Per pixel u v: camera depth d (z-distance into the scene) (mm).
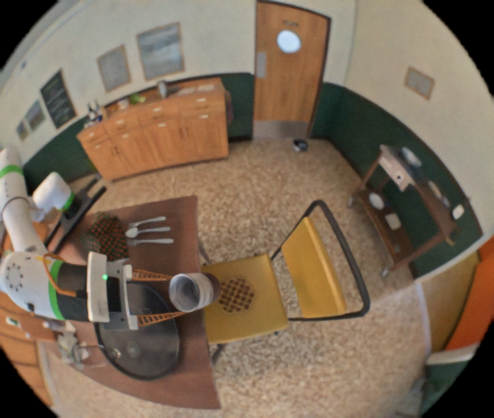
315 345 795
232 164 1921
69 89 804
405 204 1112
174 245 516
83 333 267
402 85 680
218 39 1041
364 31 639
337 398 435
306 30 961
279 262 1213
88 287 119
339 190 1671
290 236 536
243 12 773
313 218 1451
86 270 160
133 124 1260
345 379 545
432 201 565
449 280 693
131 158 1577
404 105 784
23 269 59
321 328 871
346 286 1045
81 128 1337
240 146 2165
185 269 468
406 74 550
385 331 715
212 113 1394
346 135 1892
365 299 237
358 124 1585
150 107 1180
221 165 1913
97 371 186
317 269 388
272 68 1438
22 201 127
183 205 617
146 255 489
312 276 411
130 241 518
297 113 2008
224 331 565
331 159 2034
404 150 832
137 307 376
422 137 715
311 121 2110
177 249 508
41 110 684
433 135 573
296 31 992
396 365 430
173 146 1609
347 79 1420
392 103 928
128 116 1171
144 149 1537
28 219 142
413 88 565
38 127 828
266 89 1680
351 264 290
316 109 1902
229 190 1667
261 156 2018
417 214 950
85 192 640
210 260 1231
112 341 285
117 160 1531
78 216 541
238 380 668
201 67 1297
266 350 812
